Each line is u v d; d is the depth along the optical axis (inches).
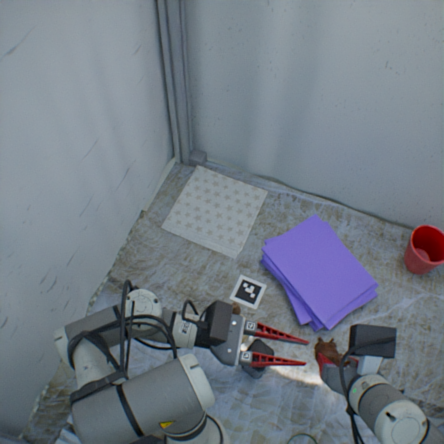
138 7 32.70
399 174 41.97
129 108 37.65
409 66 32.21
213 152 50.93
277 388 39.21
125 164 40.88
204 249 46.12
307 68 36.40
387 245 46.40
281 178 50.03
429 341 41.14
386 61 32.89
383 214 47.67
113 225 42.61
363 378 24.87
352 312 42.76
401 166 41.03
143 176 45.49
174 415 21.39
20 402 35.43
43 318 35.51
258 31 35.12
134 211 46.48
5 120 23.91
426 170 40.01
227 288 44.02
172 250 46.04
